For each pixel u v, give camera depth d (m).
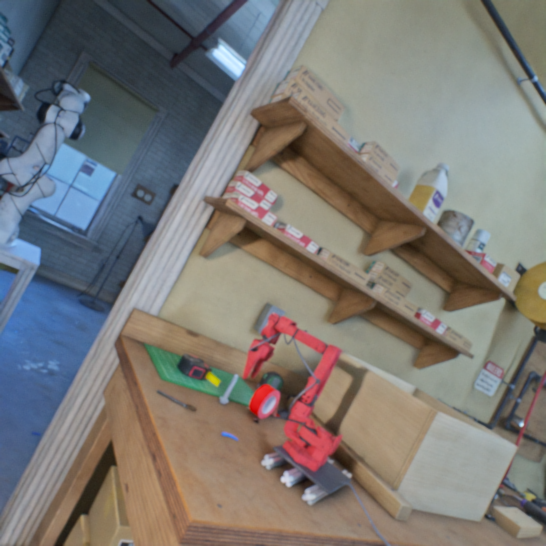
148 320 1.181
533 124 1.906
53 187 1.985
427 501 1.028
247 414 1.051
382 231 1.520
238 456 0.788
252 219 1.081
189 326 1.300
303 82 1.142
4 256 1.802
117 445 0.908
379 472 1.010
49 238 4.804
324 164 1.288
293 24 1.220
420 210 1.441
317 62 1.305
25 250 2.016
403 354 1.835
